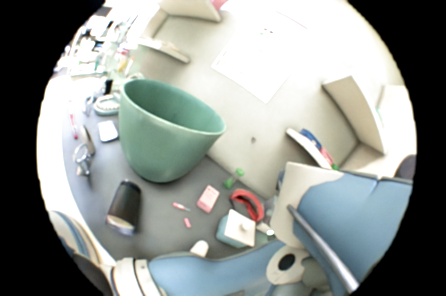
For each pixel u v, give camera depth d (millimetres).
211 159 583
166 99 361
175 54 342
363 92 135
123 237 130
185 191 350
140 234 165
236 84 438
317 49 269
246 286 51
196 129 423
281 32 290
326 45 237
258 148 505
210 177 477
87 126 203
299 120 415
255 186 575
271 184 546
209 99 490
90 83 444
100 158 204
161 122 147
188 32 382
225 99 472
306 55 303
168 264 53
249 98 445
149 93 295
